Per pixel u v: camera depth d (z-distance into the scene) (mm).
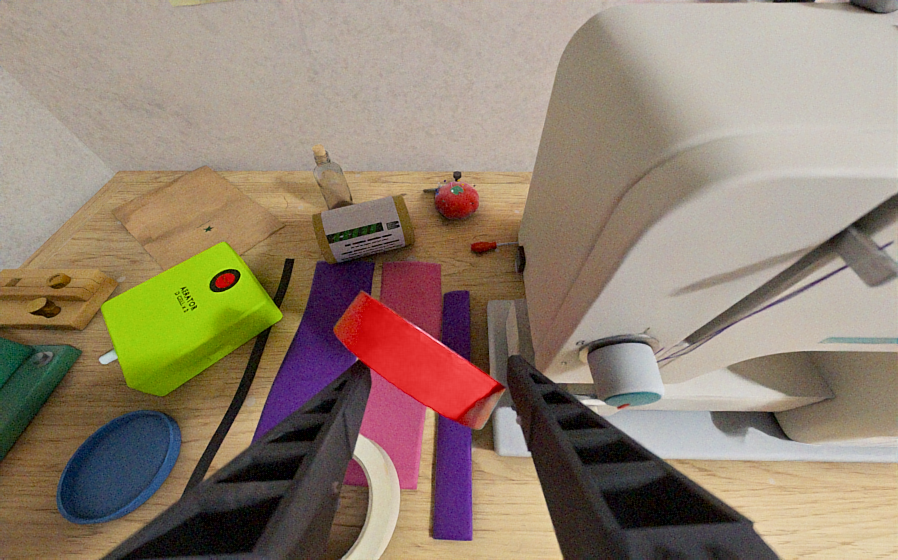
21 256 448
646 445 265
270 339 353
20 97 446
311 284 396
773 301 100
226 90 448
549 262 150
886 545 246
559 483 77
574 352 138
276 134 502
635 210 78
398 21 379
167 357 300
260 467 77
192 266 363
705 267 86
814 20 110
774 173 62
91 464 281
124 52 411
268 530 56
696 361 145
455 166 545
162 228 455
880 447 263
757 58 91
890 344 126
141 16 379
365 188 505
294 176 524
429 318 366
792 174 62
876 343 124
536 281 176
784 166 62
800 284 92
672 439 267
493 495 267
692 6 120
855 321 110
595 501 62
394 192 499
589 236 104
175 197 486
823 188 64
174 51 409
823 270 86
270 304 343
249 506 65
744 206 68
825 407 234
